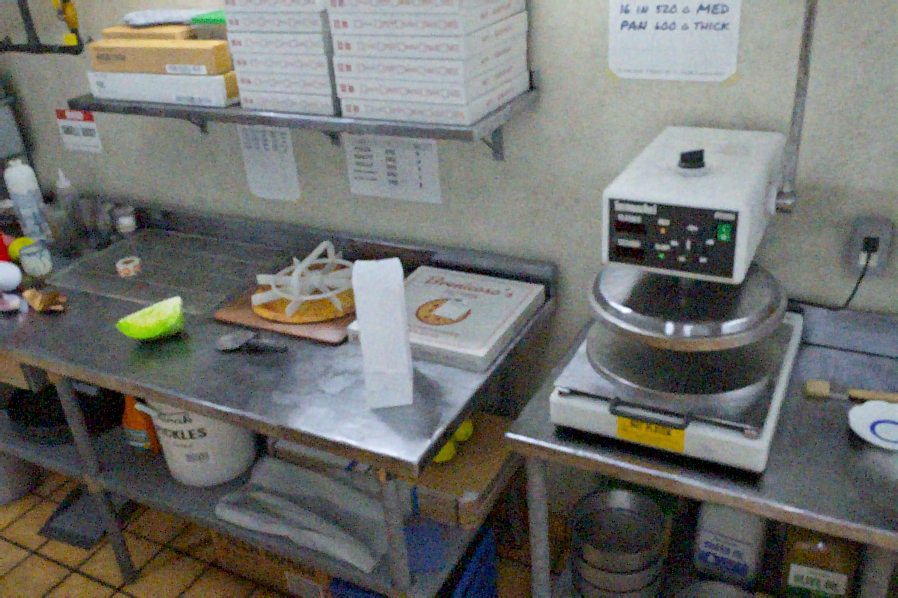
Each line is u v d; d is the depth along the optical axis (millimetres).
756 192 1440
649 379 1589
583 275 2129
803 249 1833
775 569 2095
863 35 1598
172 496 2248
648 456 1586
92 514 2851
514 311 2010
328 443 1689
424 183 2237
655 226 1462
